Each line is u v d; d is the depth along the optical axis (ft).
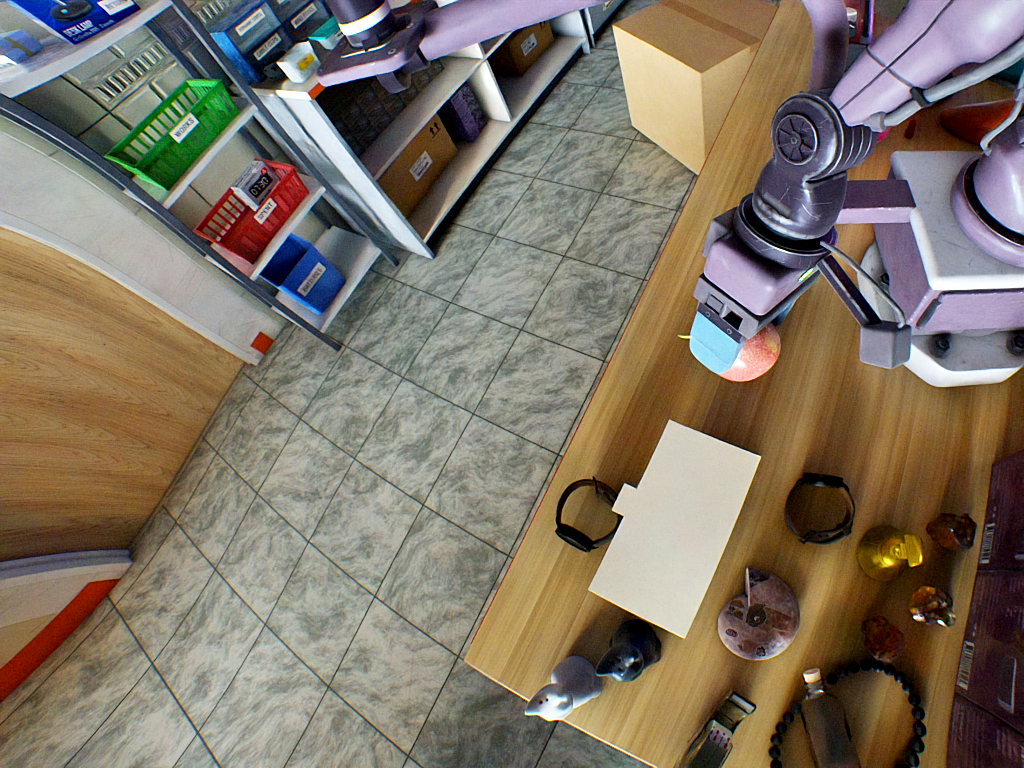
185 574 4.409
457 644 3.843
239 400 5.666
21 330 3.525
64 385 3.867
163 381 4.844
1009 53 0.538
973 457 1.512
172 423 5.021
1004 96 2.446
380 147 5.541
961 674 1.129
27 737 3.808
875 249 1.868
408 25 0.762
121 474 4.484
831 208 0.921
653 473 1.251
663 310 2.047
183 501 4.935
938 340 1.592
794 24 3.072
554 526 1.639
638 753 1.190
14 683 4.025
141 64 3.680
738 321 1.100
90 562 4.240
